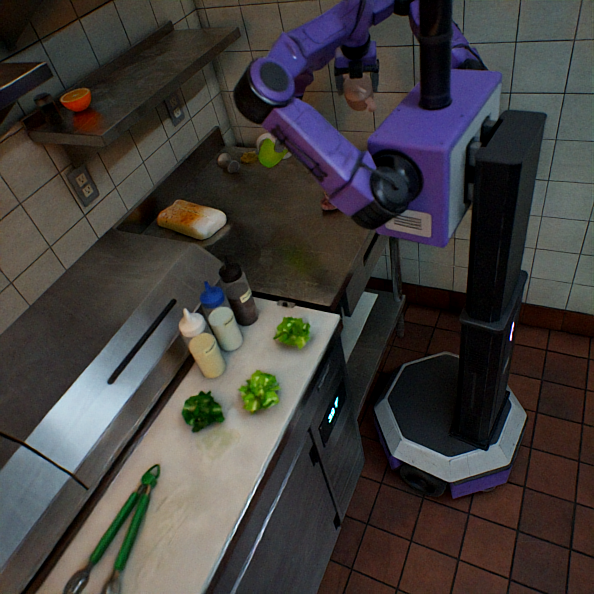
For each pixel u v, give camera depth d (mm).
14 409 1006
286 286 1384
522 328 2241
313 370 1159
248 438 1057
